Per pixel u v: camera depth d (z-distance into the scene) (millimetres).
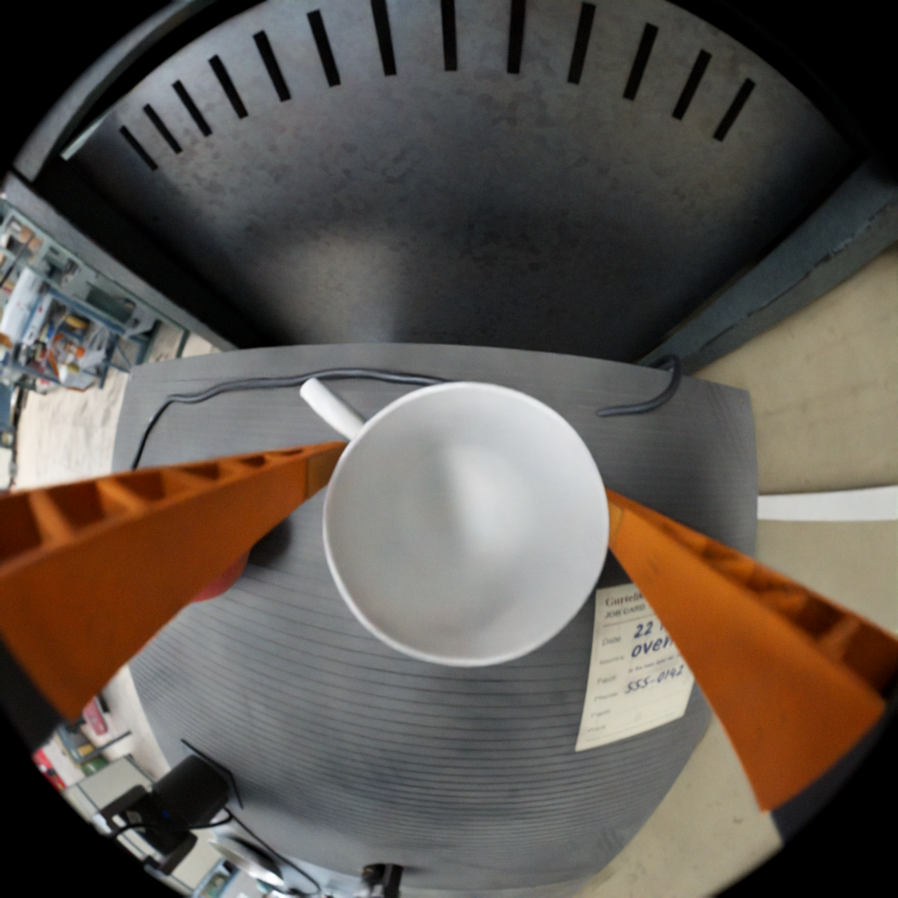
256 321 316
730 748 91
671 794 111
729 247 132
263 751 142
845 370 78
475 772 140
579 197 141
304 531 175
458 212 170
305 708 153
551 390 184
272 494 62
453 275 242
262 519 58
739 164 66
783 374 143
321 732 149
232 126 76
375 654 161
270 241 186
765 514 153
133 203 93
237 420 189
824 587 81
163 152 68
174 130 57
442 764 142
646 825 102
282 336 361
